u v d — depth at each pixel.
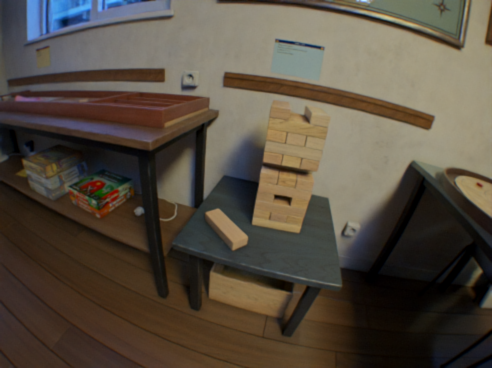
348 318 0.896
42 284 0.855
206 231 0.761
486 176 0.689
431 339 0.719
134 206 1.151
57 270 0.957
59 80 1.231
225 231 0.717
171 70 1.020
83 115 0.741
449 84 0.667
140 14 0.906
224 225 0.744
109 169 1.423
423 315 0.853
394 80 0.754
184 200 1.332
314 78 0.858
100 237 1.242
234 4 0.812
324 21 0.746
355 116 0.871
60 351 0.608
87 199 0.989
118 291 0.938
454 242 0.923
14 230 1.119
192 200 1.314
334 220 1.104
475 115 0.665
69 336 0.677
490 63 0.549
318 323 0.881
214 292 0.948
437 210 0.898
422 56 0.668
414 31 0.638
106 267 1.052
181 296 0.975
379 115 0.834
